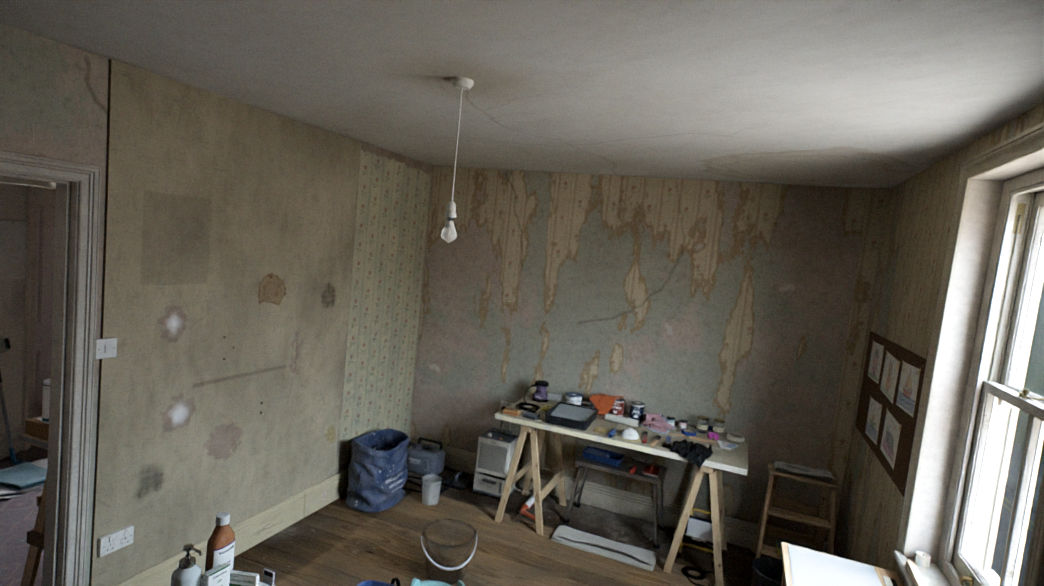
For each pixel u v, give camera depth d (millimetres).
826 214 3832
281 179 3357
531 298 4618
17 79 2166
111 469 2661
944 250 2478
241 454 3349
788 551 2498
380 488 4052
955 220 2346
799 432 3957
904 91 1800
